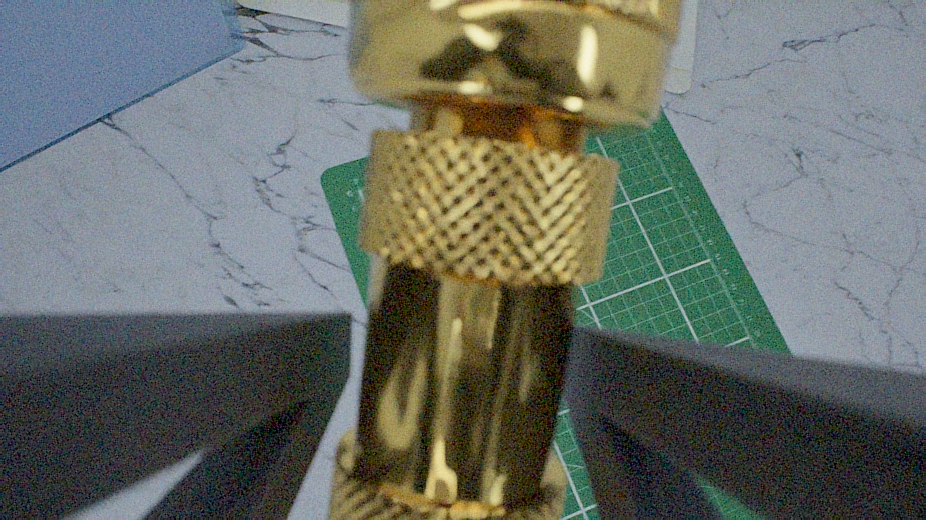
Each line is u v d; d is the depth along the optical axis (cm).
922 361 41.3
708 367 5.6
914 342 41.6
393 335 8.1
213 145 41.7
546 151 7.4
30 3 32.3
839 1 49.7
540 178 7.4
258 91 43.1
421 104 8.0
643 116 7.7
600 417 8.5
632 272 41.2
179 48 40.5
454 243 7.4
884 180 45.1
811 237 43.3
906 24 49.6
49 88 37.1
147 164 40.9
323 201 41.1
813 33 48.5
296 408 8.3
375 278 8.4
